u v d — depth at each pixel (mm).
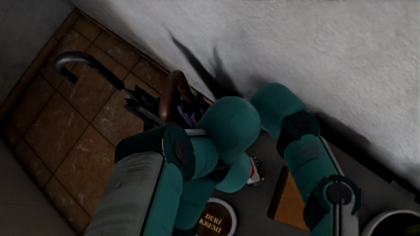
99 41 1761
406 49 256
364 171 562
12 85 1731
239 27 484
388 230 439
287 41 415
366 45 297
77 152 1592
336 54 355
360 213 542
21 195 1378
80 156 1581
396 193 536
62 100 1708
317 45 368
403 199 529
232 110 118
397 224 438
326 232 103
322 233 103
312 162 123
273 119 143
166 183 85
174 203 85
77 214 1496
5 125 1771
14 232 1096
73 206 1513
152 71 1618
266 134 626
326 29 324
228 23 500
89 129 1612
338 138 630
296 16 344
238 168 137
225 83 916
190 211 131
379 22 254
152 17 798
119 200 77
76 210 1503
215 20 526
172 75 578
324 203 111
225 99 122
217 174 131
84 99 1672
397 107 354
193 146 106
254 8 395
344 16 283
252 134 119
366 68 333
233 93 964
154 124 874
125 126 1567
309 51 396
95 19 1705
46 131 1678
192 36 710
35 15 1609
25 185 1492
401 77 298
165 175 86
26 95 1791
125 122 1573
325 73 419
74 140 1616
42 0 1591
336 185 114
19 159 1674
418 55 250
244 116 117
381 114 401
